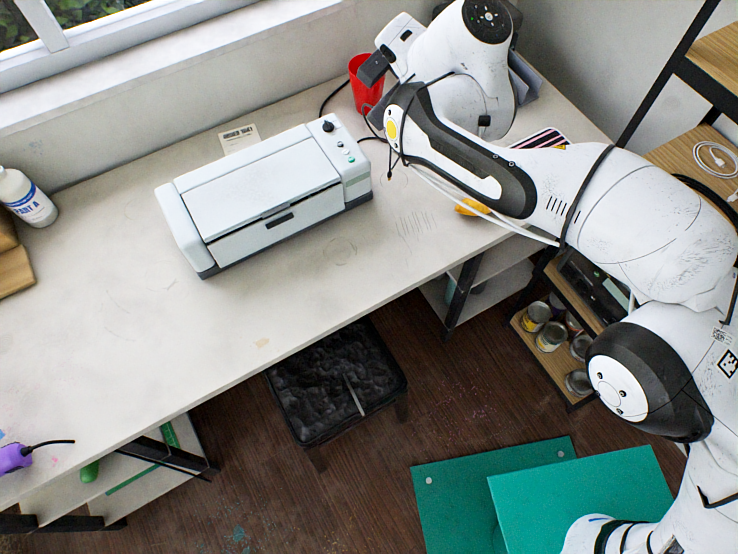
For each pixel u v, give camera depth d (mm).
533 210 511
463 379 1683
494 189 527
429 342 1746
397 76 775
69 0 2384
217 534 1477
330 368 1240
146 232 1084
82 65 1039
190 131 1221
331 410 1190
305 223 1035
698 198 437
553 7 1347
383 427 1614
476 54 592
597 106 1371
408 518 1490
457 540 1450
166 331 977
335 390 1212
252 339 967
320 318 985
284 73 1229
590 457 961
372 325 1302
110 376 936
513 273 1710
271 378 1233
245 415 1637
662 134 1229
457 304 1439
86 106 1034
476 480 1524
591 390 1556
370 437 1600
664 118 1203
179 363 946
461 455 1571
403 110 594
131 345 964
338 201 1033
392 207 1106
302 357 1255
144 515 1503
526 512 919
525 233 566
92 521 1314
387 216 1095
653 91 801
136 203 1120
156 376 935
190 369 940
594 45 1286
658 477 943
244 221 936
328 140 1023
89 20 2520
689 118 1146
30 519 1083
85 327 983
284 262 1045
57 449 876
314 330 974
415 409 1639
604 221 459
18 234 1086
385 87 1280
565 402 1604
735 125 1060
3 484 851
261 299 1006
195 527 1486
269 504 1512
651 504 922
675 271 420
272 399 1660
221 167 993
